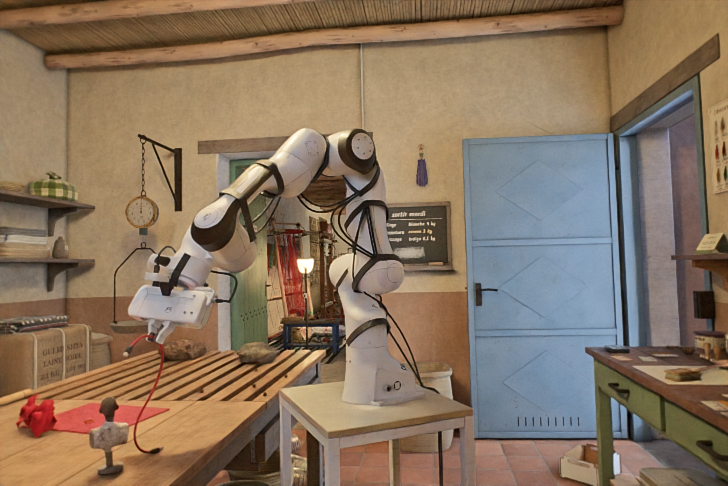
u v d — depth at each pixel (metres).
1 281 3.434
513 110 3.694
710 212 2.390
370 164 1.294
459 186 3.714
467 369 3.643
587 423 3.414
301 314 8.736
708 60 2.355
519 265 3.496
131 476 0.955
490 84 3.723
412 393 1.350
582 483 2.744
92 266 4.025
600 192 3.485
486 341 3.485
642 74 3.079
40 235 3.406
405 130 3.781
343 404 1.294
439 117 3.756
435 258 3.695
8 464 1.028
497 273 3.504
